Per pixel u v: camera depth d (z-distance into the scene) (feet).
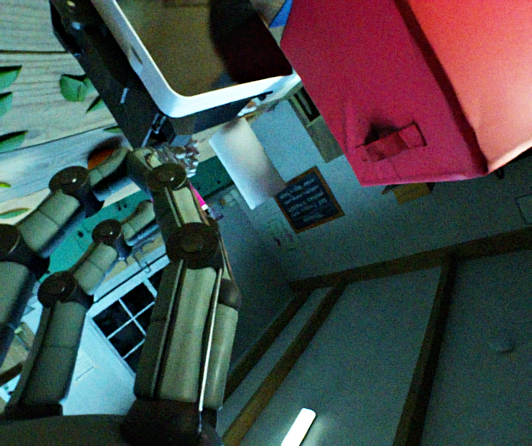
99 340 8.265
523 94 0.707
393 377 6.102
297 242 12.346
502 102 0.705
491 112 0.706
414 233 8.958
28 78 0.726
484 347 5.392
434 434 4.531
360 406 5.911
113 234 0.431
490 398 4.523
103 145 1.349
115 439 0.188
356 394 6.280
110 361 8.257
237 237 12.860
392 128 1.003
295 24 1.177
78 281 0.386
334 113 1.363
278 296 13.419
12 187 1.157
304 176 10.390
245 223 13.376
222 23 0.690
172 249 0.283
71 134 1.083
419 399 4.889
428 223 8.510
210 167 10.524
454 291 7.374
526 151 5.535
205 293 0.273
